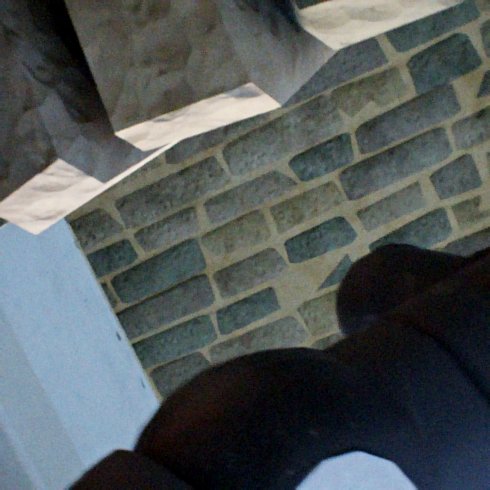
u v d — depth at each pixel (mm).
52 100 543
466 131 4417
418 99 4428
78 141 547
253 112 551
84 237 4840
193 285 4775
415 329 120
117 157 578
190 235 4744
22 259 2499
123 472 108
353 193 4561
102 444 2484
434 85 4406
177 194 4716
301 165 4579
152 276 4805
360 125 4502
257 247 4694
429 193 4501
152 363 4892
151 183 4733
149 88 534
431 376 114
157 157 4705
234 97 535
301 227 4638
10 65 539
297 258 4661
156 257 4789
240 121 4595
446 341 117
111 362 2656
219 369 115
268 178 4621
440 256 189
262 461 105
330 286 4663
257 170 4628
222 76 528
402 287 186
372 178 4532
